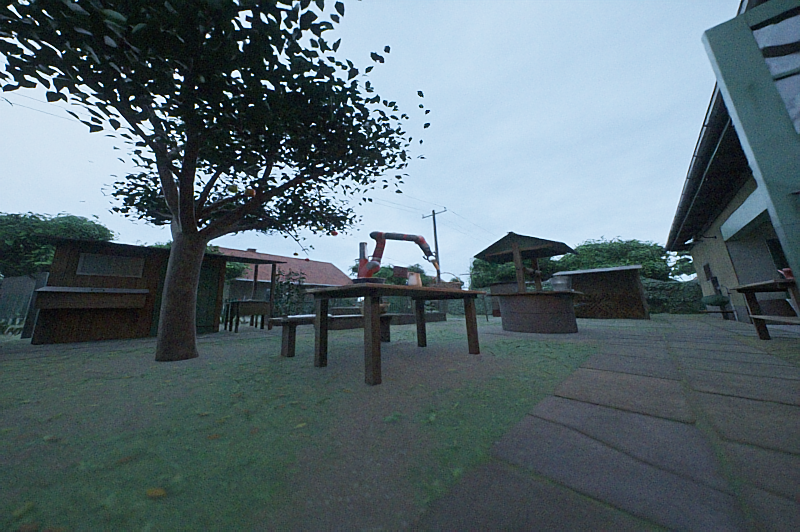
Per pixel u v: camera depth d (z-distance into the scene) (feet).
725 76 3.121
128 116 5.461
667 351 7.248
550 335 11.194
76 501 1.846
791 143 2.742
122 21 3.551
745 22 3.079
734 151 9.939
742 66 3.045
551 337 10.535
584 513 1.677
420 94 8.405
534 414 3.200
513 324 13.004
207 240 8.013
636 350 7.431
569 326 11.964
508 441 2.577
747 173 11.325
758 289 9.389
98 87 5.048
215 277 14.823
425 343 8.586
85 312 11.206
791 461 2.198
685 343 8.586
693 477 2.011
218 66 4.368
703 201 15.220
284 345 7.279
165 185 7.444
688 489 1.879
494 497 1.827
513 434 2.717
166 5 4.685
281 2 3.934
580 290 25.827
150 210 10.291
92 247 11.694
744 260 16.065
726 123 8.569
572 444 2.504
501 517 1.655
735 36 3.116
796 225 2.649
